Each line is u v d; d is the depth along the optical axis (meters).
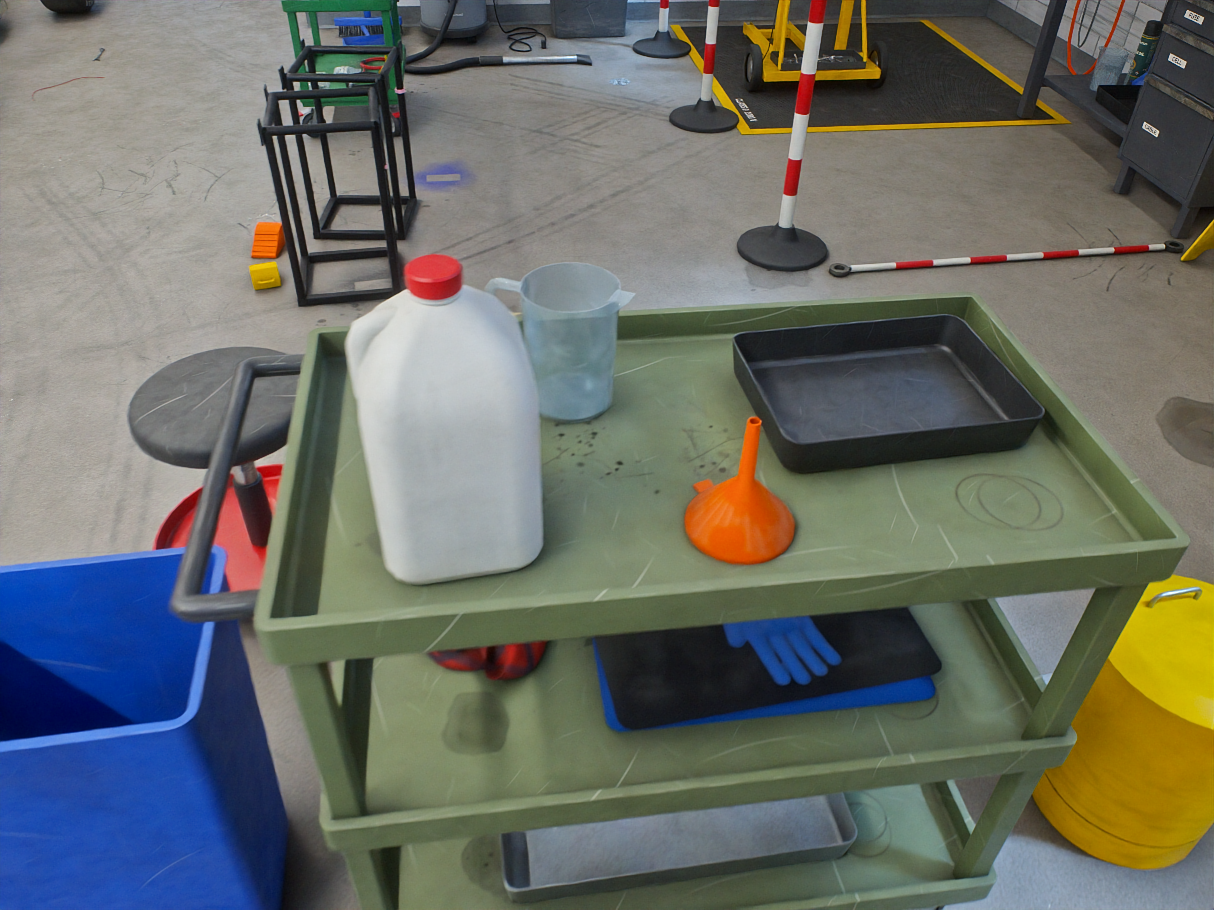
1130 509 0.968
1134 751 1.408
